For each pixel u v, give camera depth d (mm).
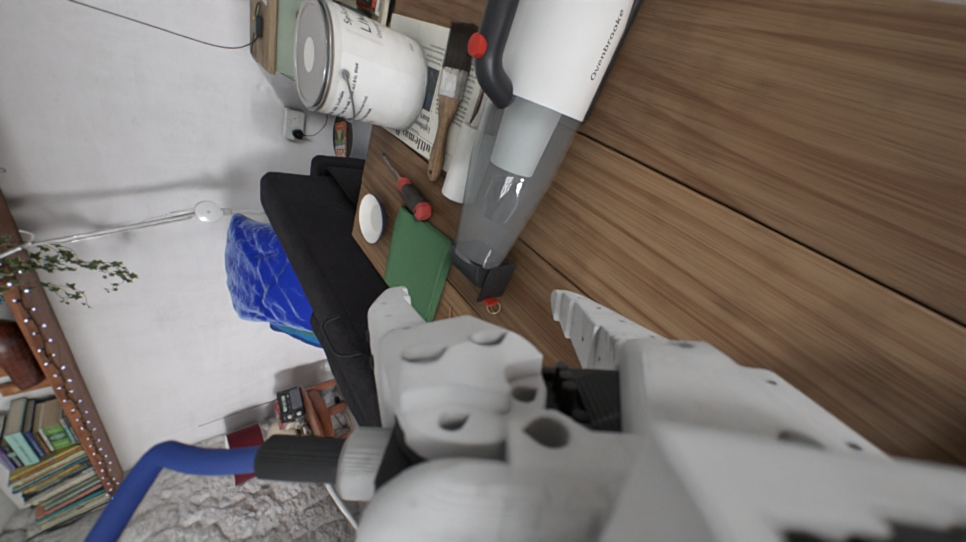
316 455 53
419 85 520
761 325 266
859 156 219
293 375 2889
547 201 399
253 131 1588
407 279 630
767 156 252
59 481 1878
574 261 382
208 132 1486
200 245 1761
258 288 1284
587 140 354
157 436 2386
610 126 334
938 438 209
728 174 270
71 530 2089
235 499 2505
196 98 1391
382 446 53
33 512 2089
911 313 211
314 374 3064
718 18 263
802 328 249
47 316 1460
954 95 191
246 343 2356
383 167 674
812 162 235
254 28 1216
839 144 225
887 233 214
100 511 2197
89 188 1362
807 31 229
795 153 241
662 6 290
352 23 439
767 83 247
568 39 264
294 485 2685
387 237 697
